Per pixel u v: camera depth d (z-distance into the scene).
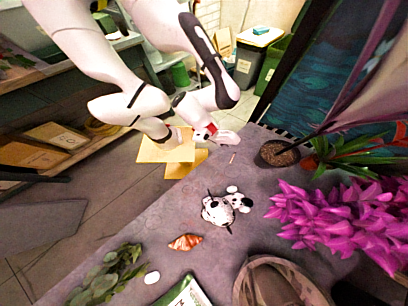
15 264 0.916
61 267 0.906
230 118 1.558
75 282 0.416
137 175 1.224
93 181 1.200
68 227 0.943
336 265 0.431
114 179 1.207
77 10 0.232
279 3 1.207
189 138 0.727
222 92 0.312
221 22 1.609
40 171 1.079
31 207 0.755
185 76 1.510
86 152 1.163
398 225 0.256
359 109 0.192
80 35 0.244
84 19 0.241
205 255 0.447
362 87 0.210
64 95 0.737
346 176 0.577
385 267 0.204
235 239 0.468
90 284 0.355
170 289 0.407
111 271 0.406
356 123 0.237
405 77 0.121
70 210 0.961
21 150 0.865
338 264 0.432
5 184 1.049
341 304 0.362
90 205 1.100
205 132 0.406
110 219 1.048
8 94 0.597
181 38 0.250
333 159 0.496
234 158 0.624
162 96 0.374
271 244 0.460
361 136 0.427
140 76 1.425
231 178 0.577
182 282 0.395
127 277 0.368
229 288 0.407
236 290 0.317
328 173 0.584
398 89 0.133
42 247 0.962
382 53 0.280
